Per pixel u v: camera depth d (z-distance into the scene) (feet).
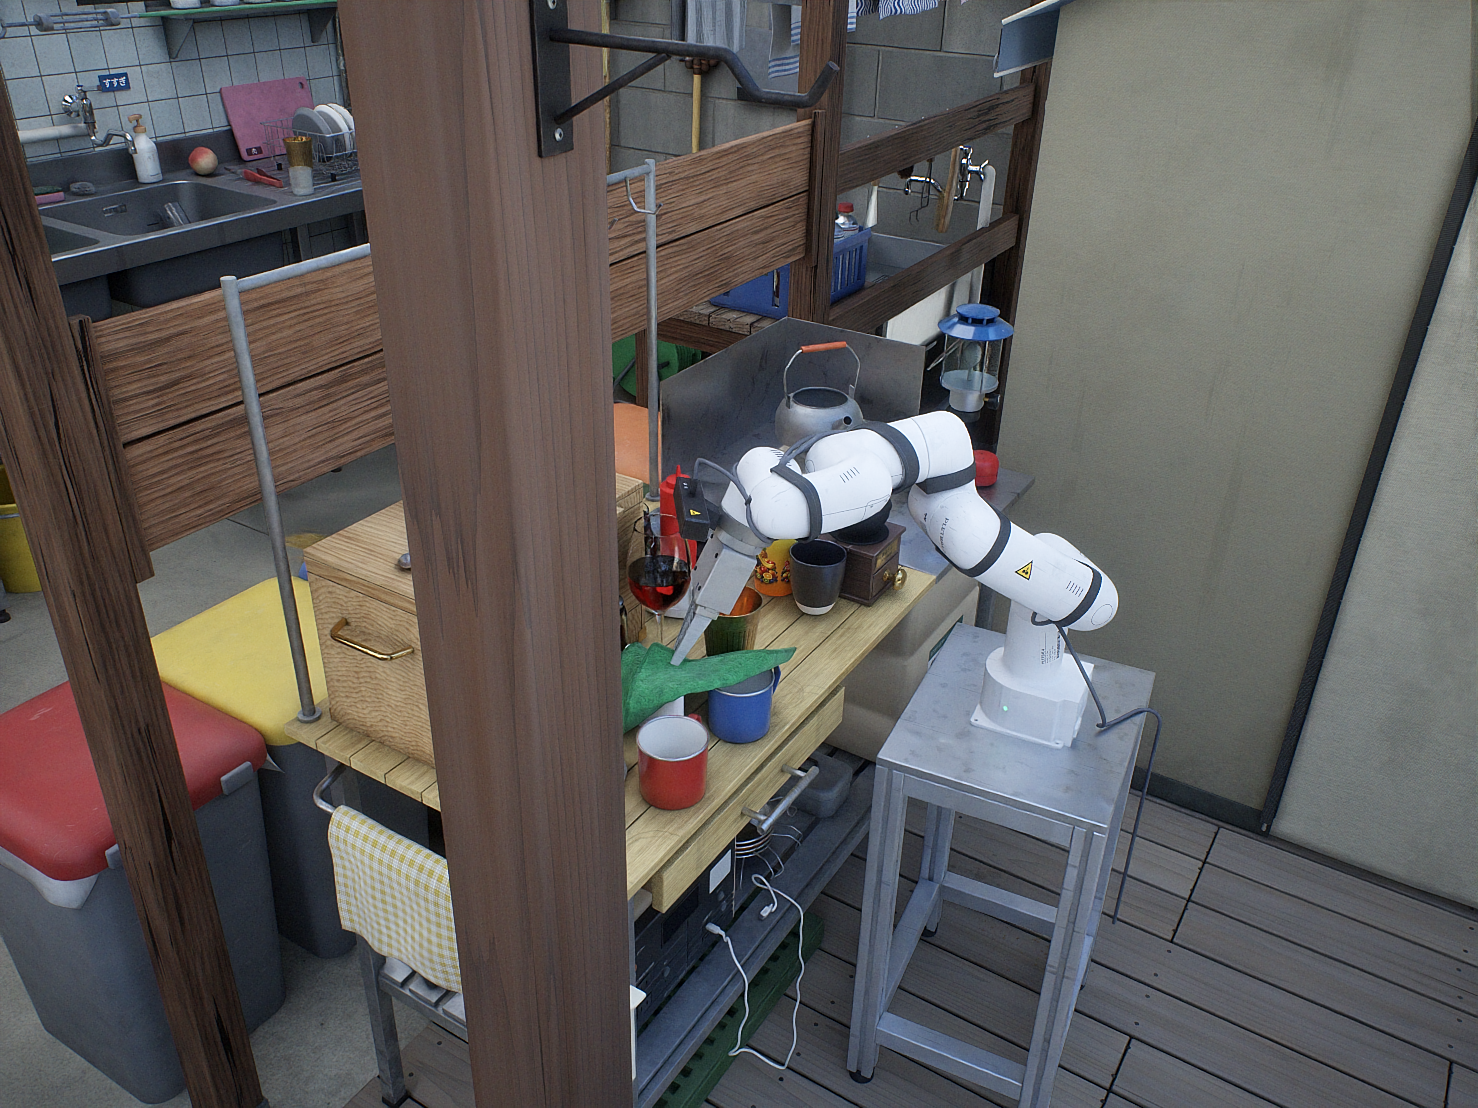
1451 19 5.922
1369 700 7.413
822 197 8.338
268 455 4.590
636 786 4.830
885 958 6.116
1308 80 6.333
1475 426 6.516
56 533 4.309
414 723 4.840
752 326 9.257
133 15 4.144
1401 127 6.200
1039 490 8.075
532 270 2.634
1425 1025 6.935
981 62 11.822
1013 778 5.354
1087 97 6.928
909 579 6.283
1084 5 6.744
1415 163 6.230
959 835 8.175
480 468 2.825
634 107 14.120
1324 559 7.269
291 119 13.292
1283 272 6.761
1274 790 7.995
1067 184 7.176
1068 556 4.901
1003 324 6.321
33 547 4.446
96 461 4.349
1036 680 5.533
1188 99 6.663
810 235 8.403
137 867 5.143
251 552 11.362
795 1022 6.831
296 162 11.886
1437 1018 6.979
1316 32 6.232
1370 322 6.632
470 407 2.759
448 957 4.794
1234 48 6.451
